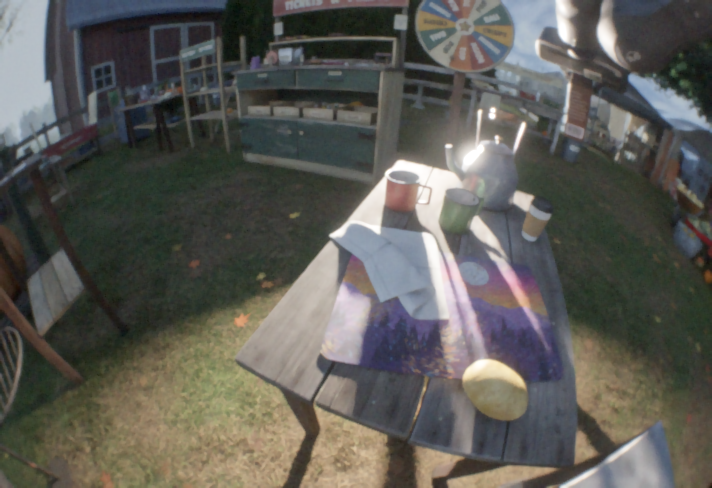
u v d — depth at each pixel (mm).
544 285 465
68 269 708
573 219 1848
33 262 910
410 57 6461
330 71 1624
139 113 3355
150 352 820
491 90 3551
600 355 826
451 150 684
